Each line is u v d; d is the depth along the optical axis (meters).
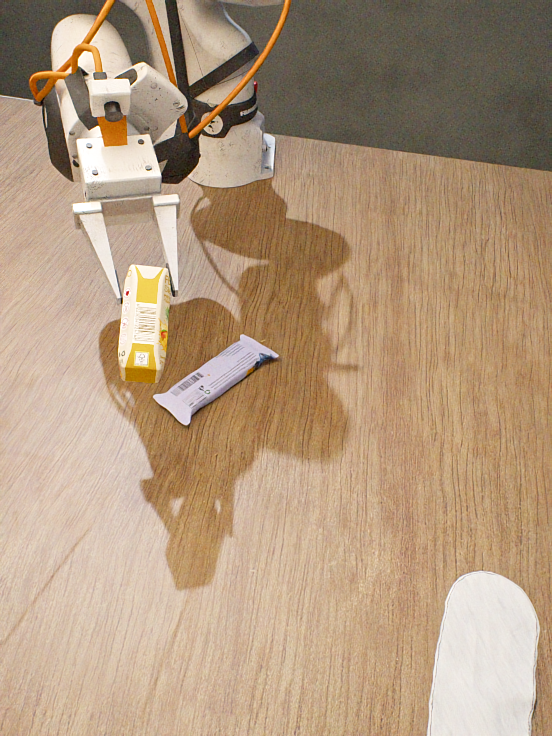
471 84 2.785
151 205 0.637
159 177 0.621
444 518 0.668
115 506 0.663
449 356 0.844
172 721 0.522
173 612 0.586
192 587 0.604
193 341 0.846
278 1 0.932
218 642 0.569
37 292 0.907
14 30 3.131
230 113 1.053
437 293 0.939
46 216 1.046
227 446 0.724
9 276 0.930
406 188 1.155
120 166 0.618
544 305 0.928
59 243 0.994
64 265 0.954
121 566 0.616
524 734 0.523
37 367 0.802
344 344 0.853
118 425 0.740
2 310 0.876
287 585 0.609
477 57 2.708
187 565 0.620
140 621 0.579
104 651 0.559
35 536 0.636
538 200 1.142
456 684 0.548
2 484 0.677
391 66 2.816
